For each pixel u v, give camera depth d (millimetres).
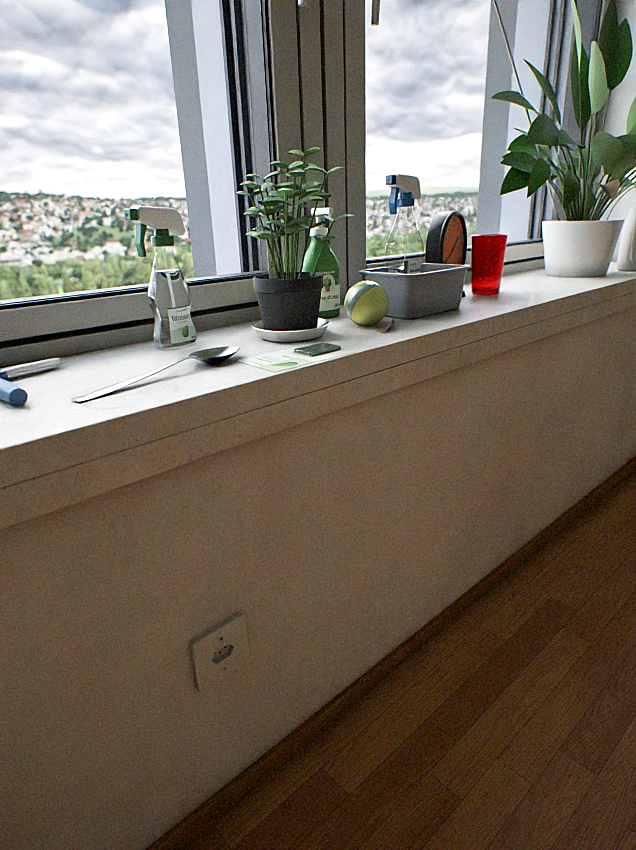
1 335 796
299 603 895
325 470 860
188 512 702
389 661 1113
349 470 899
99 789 712
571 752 953
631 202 1833
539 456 1399
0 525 530
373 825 851
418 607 1165
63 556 602
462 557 1246
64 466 559
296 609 894
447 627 1247
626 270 1637
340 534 924
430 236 1210
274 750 932
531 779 910
